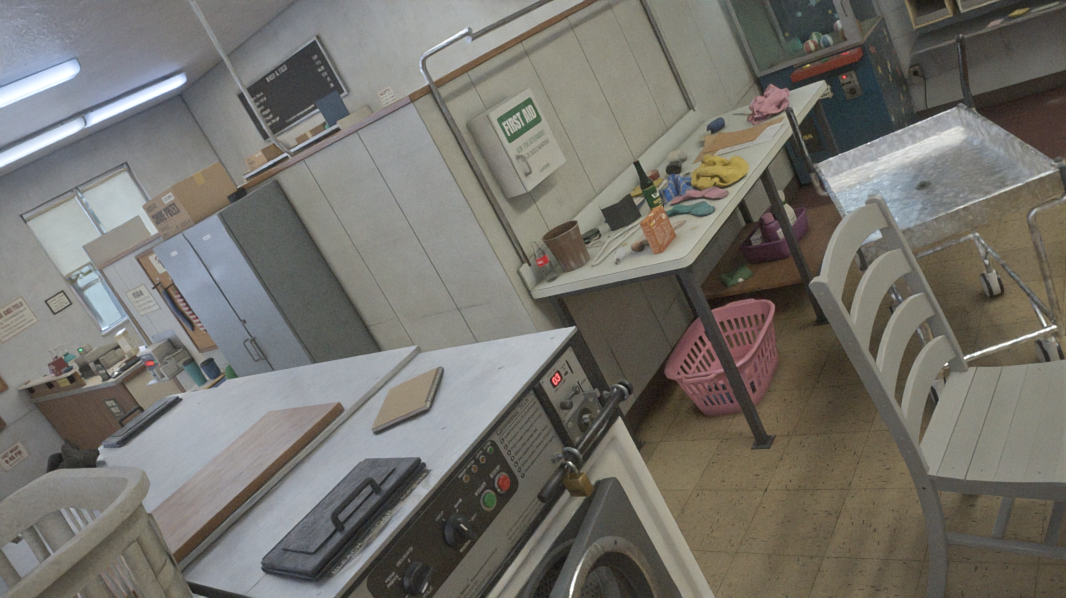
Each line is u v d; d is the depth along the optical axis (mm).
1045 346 2528
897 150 3060
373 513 1117
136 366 6283
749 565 2491
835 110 4887
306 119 8623
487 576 1184
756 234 4015
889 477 2526
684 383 3235
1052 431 1736
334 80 8022
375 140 3096
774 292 4127
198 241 3542
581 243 3122
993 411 1905
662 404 3665
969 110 2822
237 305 3662
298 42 8046
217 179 3666
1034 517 2093
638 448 3422
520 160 3079
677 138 4195
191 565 1275
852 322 1748
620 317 3617
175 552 1272
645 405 3651
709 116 4547
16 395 7822
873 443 2712
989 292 3076
